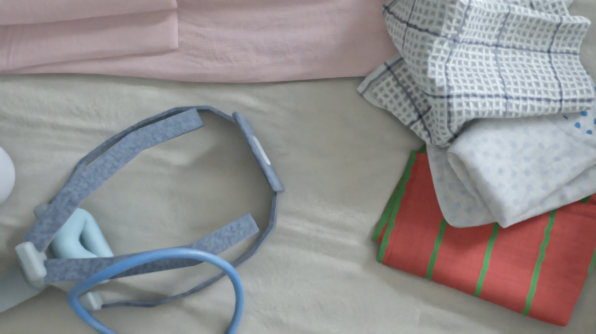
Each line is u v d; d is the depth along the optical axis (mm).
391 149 527
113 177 527
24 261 448
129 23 530
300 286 518
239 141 529
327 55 530
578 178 508
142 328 516
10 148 529
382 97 518
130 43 528
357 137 528
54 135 530
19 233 523
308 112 530
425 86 479
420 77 480
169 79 529
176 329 516
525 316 516
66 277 455
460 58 489
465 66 489
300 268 520
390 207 521
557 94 499
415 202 517
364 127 529
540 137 505
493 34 500
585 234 508
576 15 536
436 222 512
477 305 517
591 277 518
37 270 448
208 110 526
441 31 469
